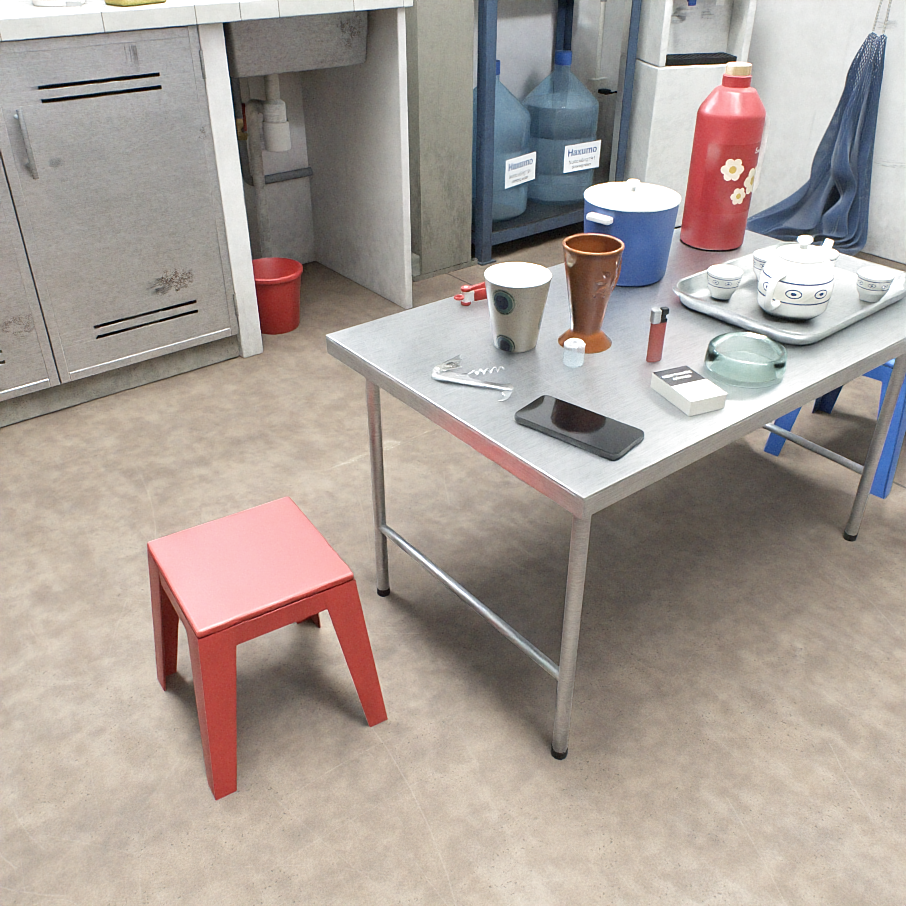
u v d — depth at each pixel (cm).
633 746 132.5
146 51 192.5
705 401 113.8
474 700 139.9
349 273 287.1
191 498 185.6
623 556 169.9
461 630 153.0
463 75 264.3
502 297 124.0
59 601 158.9
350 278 287.7
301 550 126.3
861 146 288.7
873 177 299.0
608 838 119.7
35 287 199.7
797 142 315.9
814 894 113.1
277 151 247.8
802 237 135.0
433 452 200.8
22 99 181.8
